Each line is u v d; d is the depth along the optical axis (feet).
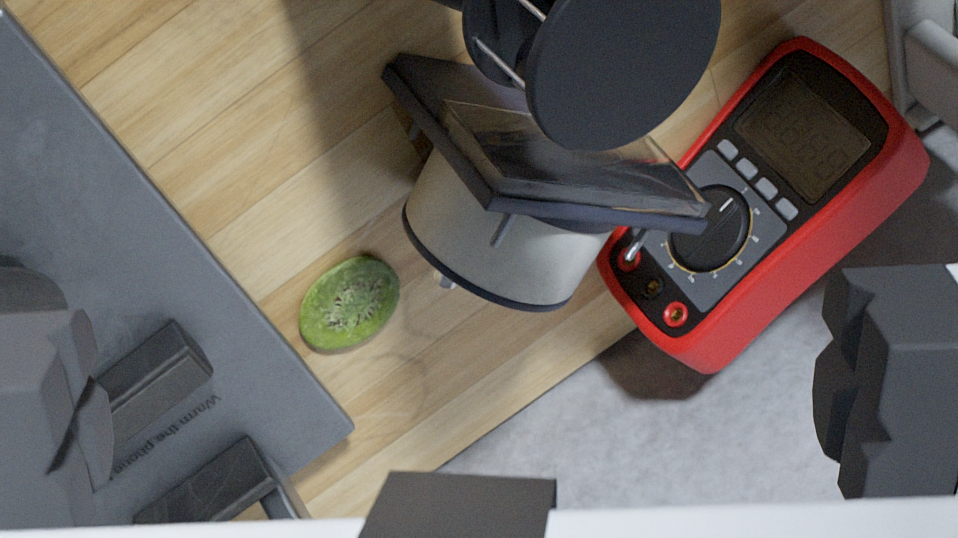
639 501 1.820
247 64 1.303
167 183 1.378
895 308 0.318
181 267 1.399
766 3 1.512
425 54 1.381
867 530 0.202
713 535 0.207
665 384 1.877
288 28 1.288
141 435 1.574
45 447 0.350
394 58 1.369
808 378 1.770
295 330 1.629
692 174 1.642
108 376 1.459
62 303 1.296
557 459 1.912
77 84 1.242
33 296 1.281
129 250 1.352
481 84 1.378
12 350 0.357
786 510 0.212
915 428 0.316
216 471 1.645
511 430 1.971
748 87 1.591
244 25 1.266
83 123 1.212
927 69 1.604
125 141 1.316
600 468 1.872
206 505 1.629
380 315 1.650
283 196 1.457
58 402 0.354
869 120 1.462
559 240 1.348
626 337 1.941
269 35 1.286
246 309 1.485
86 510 0.378
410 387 1.807
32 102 1.172
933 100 1.645
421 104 1.323
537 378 1.910
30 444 0.350
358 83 1.376
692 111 1.609
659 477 1.820
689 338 1.606
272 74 1.324
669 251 1.653
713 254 1.597
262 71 1.317
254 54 1.297
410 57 1.359
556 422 1.939
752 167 1.573
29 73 1.148
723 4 1.488
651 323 1.653
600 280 1.796
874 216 1.515
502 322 1.780
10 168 1.217
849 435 0.340
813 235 1.506
